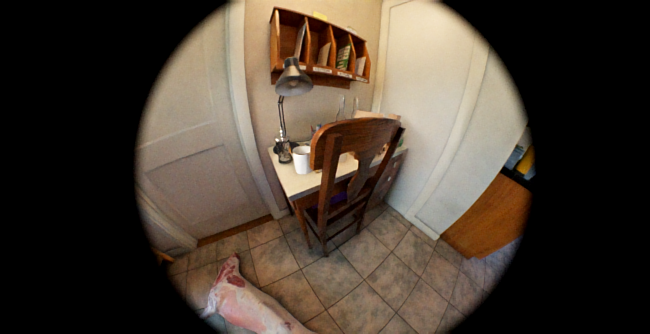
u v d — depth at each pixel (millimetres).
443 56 397
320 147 253
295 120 712
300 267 685
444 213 734
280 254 747
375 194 906
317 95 703
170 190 381
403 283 564
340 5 363
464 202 579
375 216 1129
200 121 405
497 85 229
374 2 406
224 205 721
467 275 456
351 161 580
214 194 634
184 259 426
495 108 287
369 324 359
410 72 634
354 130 266
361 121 257
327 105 788
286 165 517
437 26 305
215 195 642
